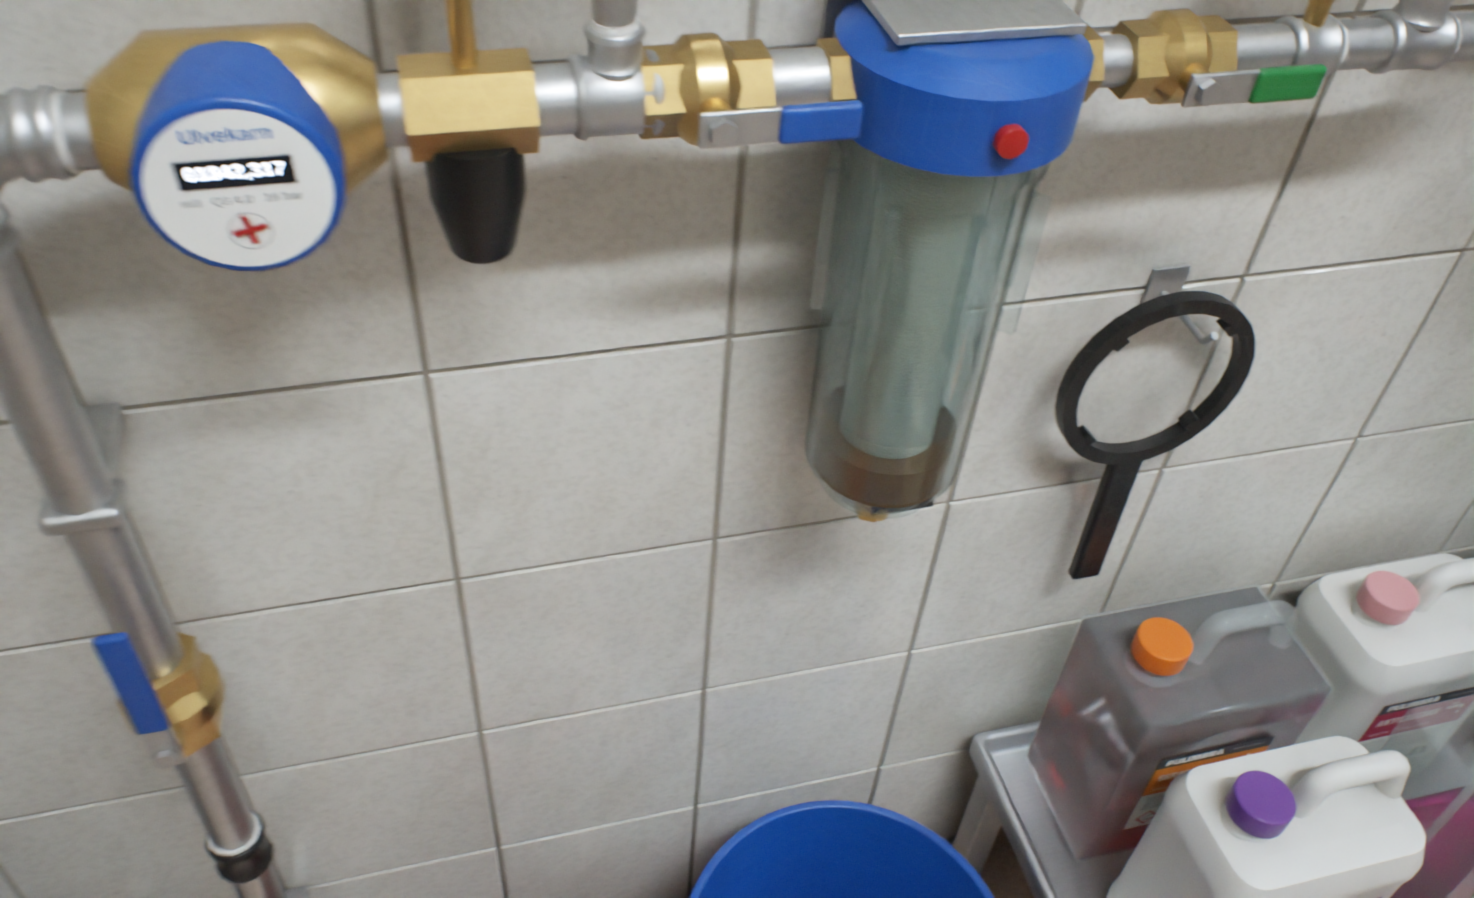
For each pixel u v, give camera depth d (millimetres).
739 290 774
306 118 488
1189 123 777
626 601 960
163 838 1014
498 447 812
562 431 817
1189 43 621
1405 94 809
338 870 1119
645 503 888
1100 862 1168
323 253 678
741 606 1004
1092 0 696
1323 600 1133
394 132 543
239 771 979
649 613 978
